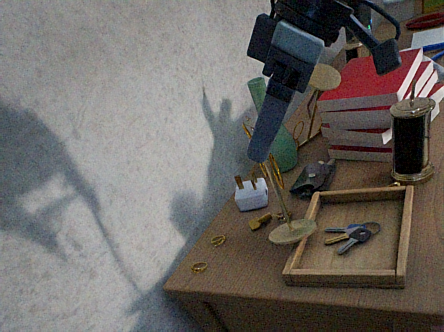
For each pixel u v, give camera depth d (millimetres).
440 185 467
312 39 246
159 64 445
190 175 521
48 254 347
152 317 483
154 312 485
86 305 391
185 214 520
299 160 609
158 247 479
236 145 620
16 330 329
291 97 275
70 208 362
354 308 370
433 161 509
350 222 450
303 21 248
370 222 434
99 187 389
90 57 363
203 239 515
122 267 429
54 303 358
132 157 424
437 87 559
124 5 392
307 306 394
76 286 378
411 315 350
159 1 434
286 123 733
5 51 296
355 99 489
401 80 491
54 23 328
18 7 301
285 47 250
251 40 269
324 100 506
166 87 460
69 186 358
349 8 249
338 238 428
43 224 340
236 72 596
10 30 298
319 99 512
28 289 334
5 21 294
